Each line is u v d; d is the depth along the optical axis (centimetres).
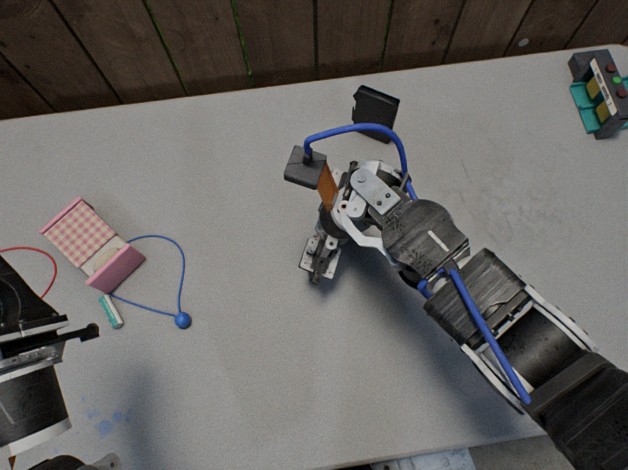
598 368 30.6
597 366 30.5
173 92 98.1
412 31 91.5
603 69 68.6
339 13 84.3
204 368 60.8
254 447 57.6
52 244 66.6
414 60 99.9
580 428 26.4
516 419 58.6
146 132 72.9
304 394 59.7
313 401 59.4
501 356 33.7
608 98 67.7
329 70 98.9
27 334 32.6
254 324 62.7
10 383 30.4
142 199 69.0
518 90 75.5
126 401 59.4
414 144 72.1
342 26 87.5
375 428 58.3
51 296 64.0
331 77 101.2
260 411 59.0
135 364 61.0
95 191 69.4
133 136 72.6
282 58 93.2
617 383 26.6
